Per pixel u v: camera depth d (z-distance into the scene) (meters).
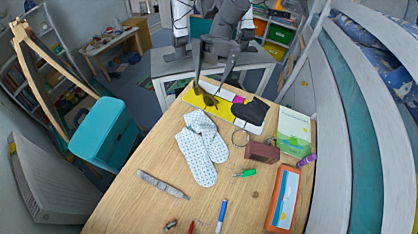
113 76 1.639
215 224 0.318
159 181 0.378
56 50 0.951
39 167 0.386
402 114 0.188
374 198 0.128
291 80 1.053
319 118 0.454
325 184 0.284
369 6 0.501
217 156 0.427
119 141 0.499
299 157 0.409
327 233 0.186
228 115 0.521
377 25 0.169
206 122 0.494
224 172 0.404
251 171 0.366
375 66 0.223
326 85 0.464
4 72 0.555
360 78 0.259
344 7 0.348
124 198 0.346
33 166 0.349
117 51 1.910
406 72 0.103
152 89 1.513
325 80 0.482
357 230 0.127
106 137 0.422
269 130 0.490
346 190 0.203
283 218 0.296
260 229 0.305
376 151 0.168
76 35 1.220
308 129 0.472
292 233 0.287
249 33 0.694
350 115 0.296
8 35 0.451
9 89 0.612
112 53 1.854
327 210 0.228
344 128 0.298
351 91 0.317
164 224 0.314
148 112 1.341
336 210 0.201
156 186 0.369
